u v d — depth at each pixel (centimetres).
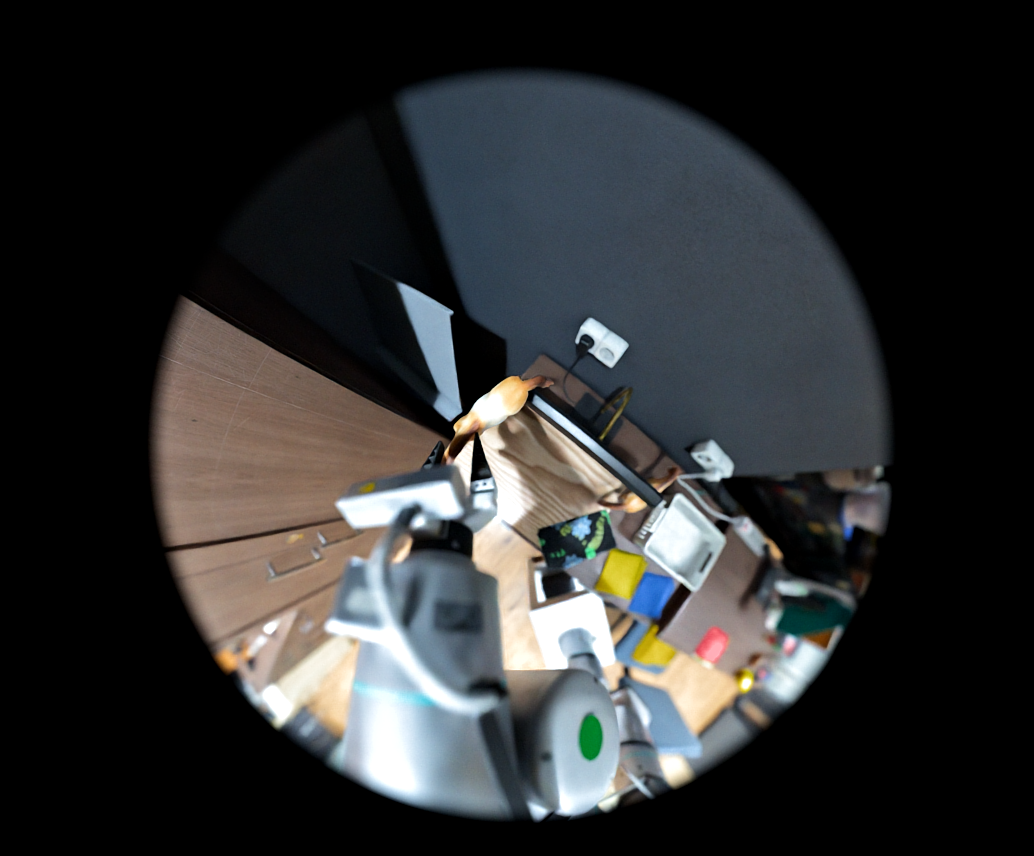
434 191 28.4
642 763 12.2
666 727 34.0
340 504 10.3
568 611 67.5
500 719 5.8
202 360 6.9
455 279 58.2
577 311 40.7
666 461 58.4
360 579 7.3
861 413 9.2
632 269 24.7
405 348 53.3
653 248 19.8
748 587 50.1
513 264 39.2
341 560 53.5
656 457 58.7
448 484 10.4
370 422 34.4
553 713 7.1
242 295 11.8
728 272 15.2
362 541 60.7
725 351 23.7
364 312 52.7
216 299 6.8
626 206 16.9
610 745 6.1
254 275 19.8
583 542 54.0
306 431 23.1
